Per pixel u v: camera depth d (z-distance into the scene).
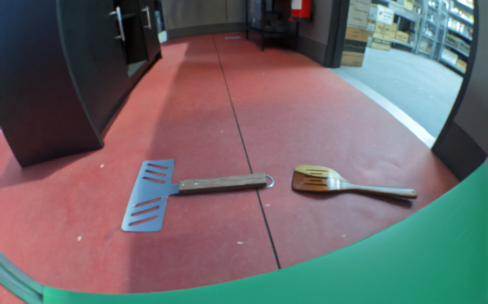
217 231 0.405
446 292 0.099
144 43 1.139
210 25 2.657
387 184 0.492
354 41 1.243
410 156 0.581
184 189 0.468
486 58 0.253
